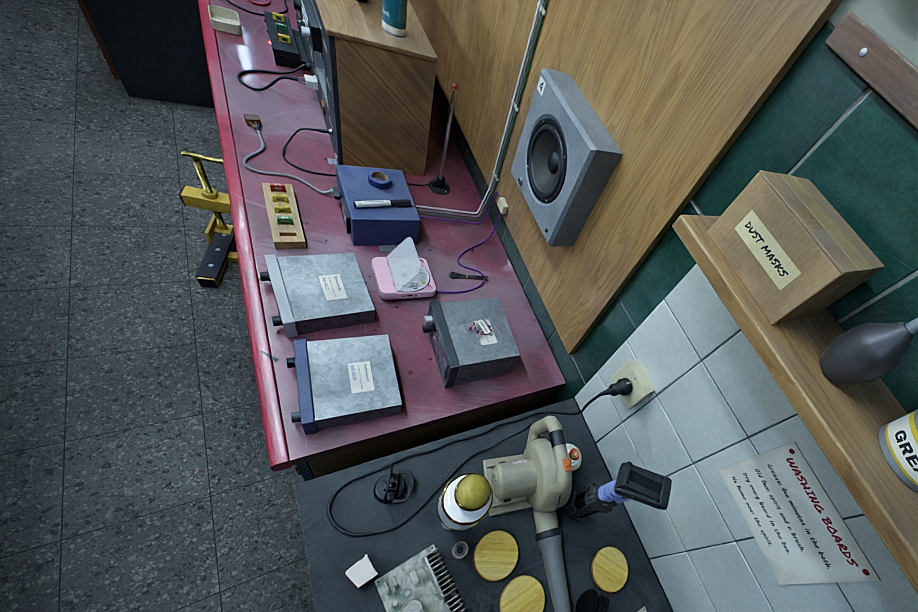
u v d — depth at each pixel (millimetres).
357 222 961
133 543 1132
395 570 696
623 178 742
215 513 1241
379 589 673
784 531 612
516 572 783
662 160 660
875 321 470
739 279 445
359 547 693
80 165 1595
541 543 790
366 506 729
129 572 1101
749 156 559
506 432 927
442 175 1234
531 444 820
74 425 1203
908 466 368
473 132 1248
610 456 975
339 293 880
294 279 852
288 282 842
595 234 840
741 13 513
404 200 1031
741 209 428
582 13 752
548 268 1023
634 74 676
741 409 640
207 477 1276
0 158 1483
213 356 1457
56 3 1932
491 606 735
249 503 1289
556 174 831
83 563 1073
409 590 687
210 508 1241
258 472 1341
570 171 755
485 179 1238
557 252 975
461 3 1155
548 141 822
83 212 1513
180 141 1845
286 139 1098
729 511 699
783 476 597
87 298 1380
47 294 1336
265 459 1367
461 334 910
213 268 1566
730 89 543
